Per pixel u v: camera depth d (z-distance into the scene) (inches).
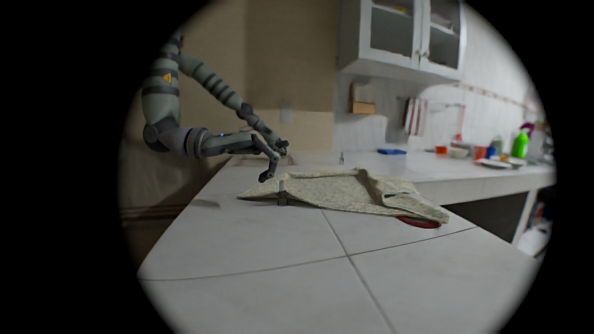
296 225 14.23
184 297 7.46
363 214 16.44
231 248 11.19
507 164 41.20
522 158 64.38
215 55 36.98
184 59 25.82
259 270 9.67
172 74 12.78
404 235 13.52
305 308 7.73
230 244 11.55
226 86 29.94
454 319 7.17
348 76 47.38
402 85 52.69
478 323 6.82
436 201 29.59
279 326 6.85
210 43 35.87
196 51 35.42
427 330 6.79
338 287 8.93
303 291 8.59
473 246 12.24
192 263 9.59
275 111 44.50
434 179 28.58
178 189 38.66
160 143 13.07
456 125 63.27
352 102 47.68
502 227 47.63
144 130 12.49
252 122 32.97
